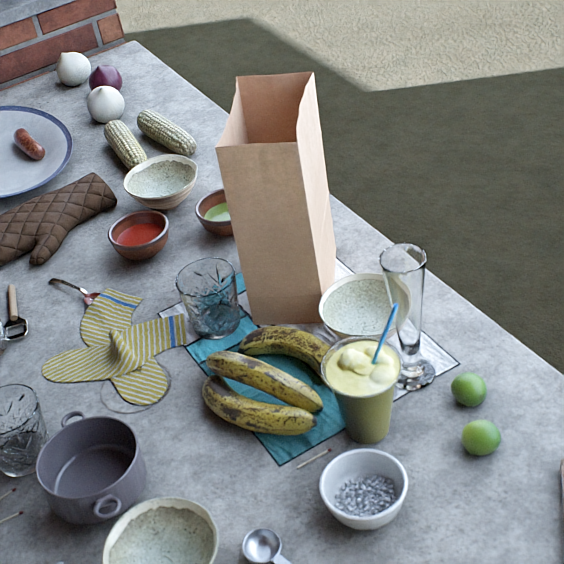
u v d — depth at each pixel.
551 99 3.485
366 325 1.357
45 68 2.173
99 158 1.848
